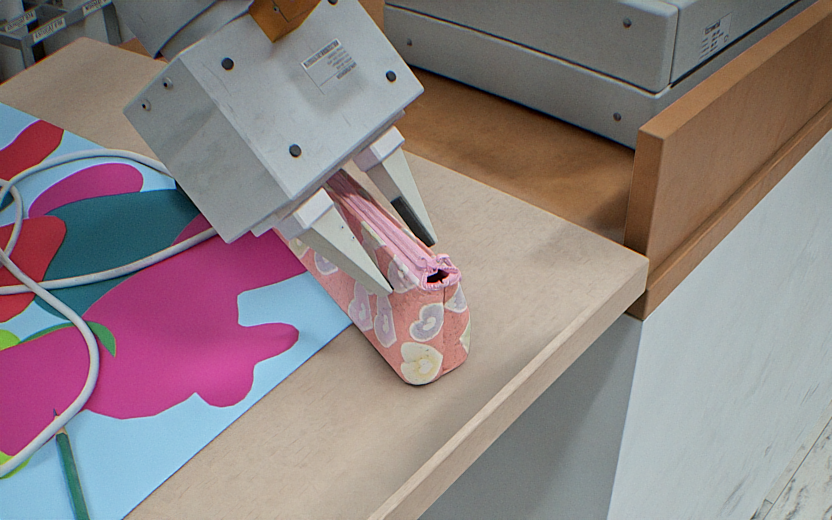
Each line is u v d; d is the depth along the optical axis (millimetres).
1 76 1951
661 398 772
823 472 1727
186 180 441
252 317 555
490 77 741
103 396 519
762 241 794
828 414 1812
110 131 689
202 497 480
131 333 549
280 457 495
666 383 762
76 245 600
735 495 1316
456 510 962
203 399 517
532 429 799
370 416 512
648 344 673
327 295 566
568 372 724
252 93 413
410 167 648
